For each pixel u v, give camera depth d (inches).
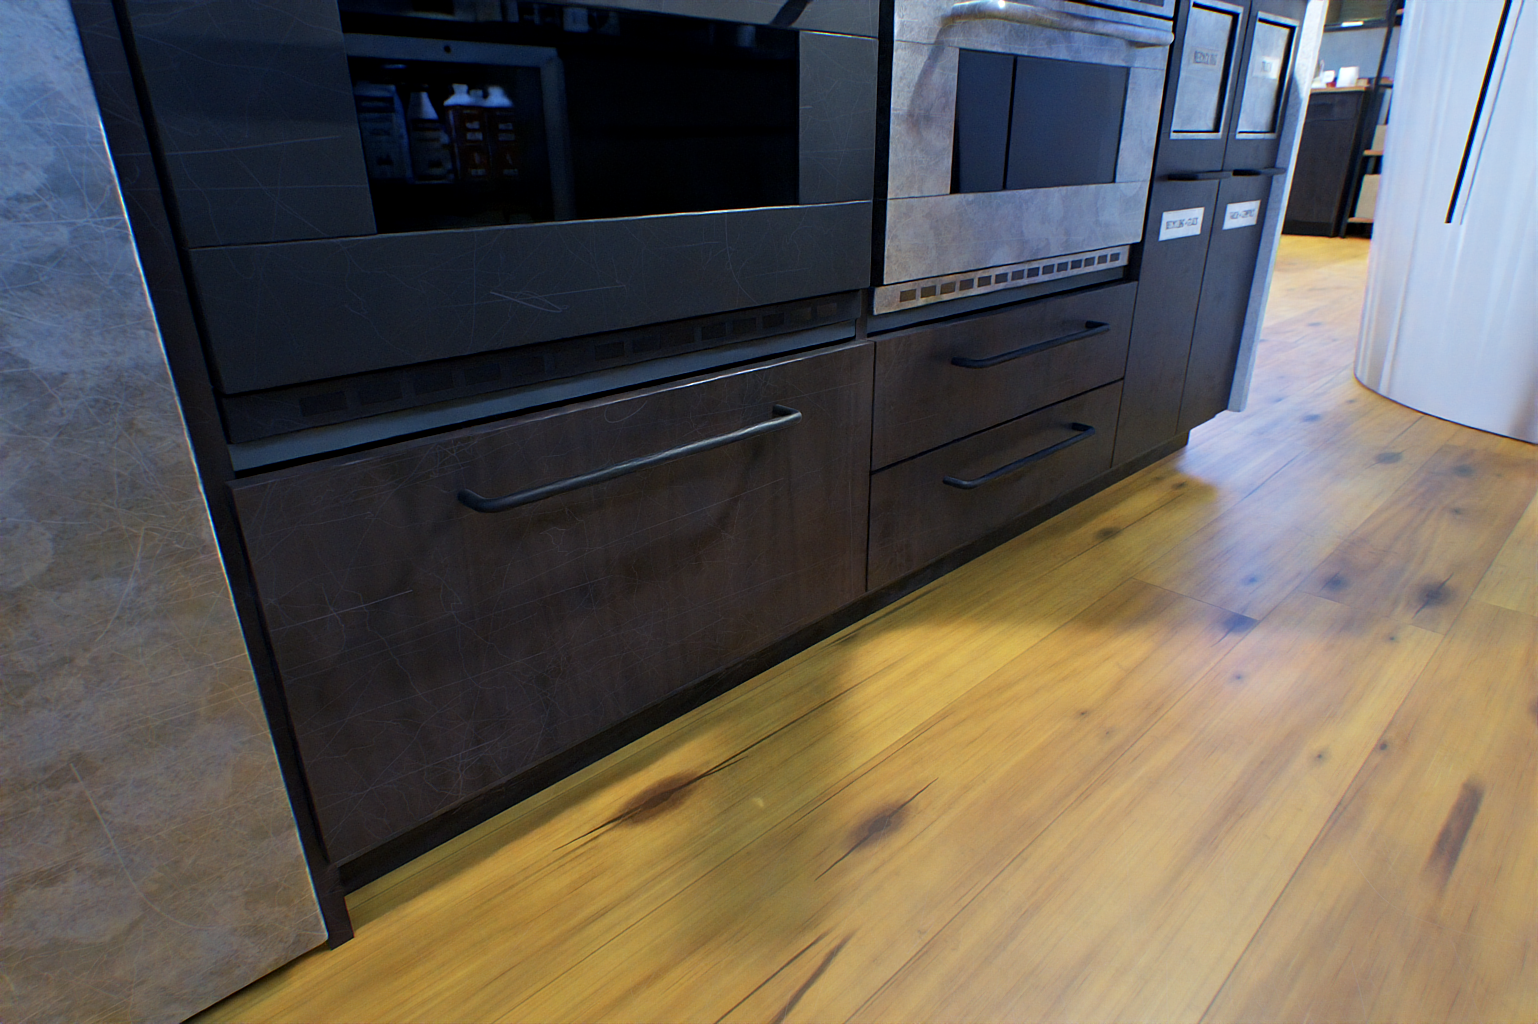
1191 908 28.53
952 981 26.11
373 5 21.78
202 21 18.31
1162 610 46.72
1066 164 45.80
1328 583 49.42
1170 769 34.87
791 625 37.69
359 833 26.00
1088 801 33.21
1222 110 53.47
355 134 20.87
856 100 31.94
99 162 17.78
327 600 23.44
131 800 21.43
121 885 21.80
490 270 24.10
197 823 22.67
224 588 21.59
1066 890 29.26
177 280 19.87
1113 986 25.92
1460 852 30.68
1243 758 35.45
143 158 18.86
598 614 30.08
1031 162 43.53
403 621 25.13
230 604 21.78
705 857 30.75
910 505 41.53
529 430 26.28
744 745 36.48
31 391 18.01
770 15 28.28
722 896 29.14
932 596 48.37
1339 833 31.57
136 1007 22.86
